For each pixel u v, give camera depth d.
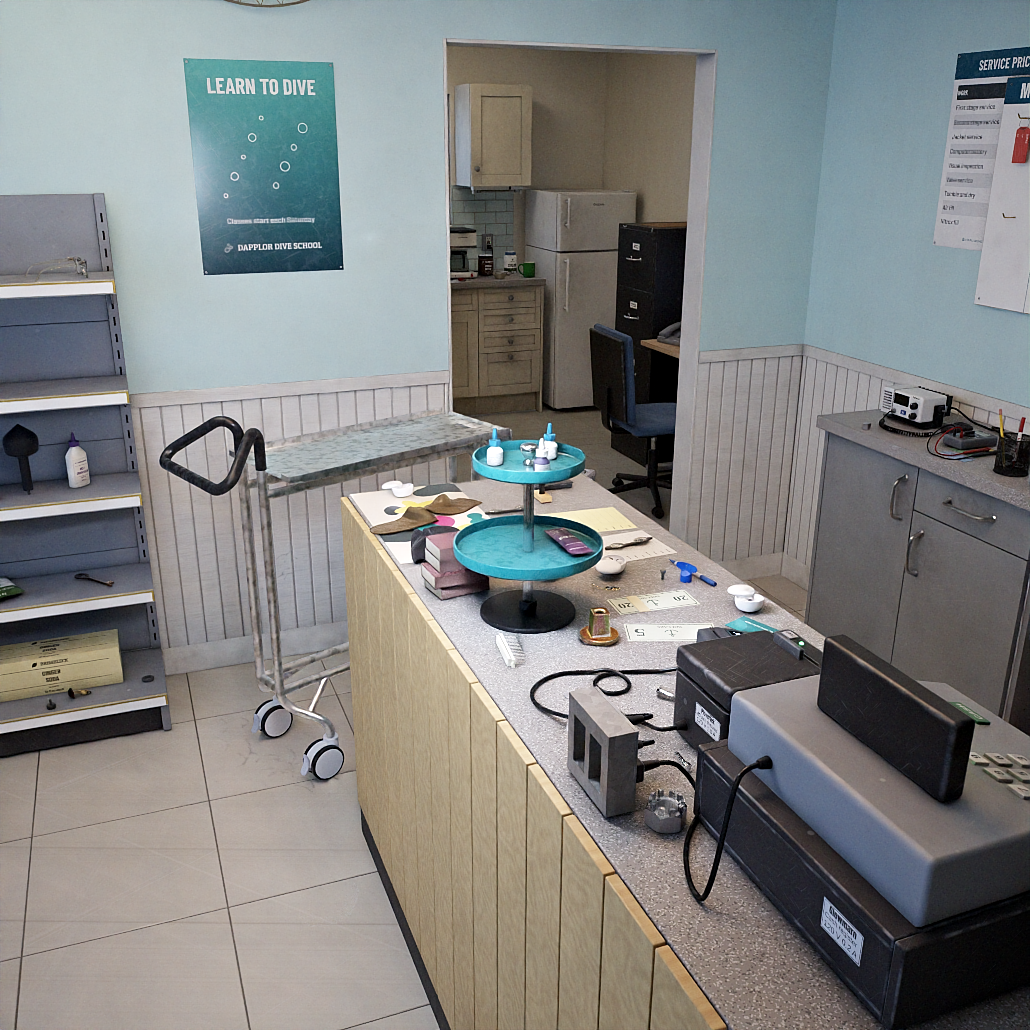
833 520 3.368
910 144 3.395
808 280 3.971
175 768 3.009
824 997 0.995
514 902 1.501
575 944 1.280
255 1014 2.156
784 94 3.681
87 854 2.641
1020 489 2.606
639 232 5.568
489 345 6.743
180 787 2.920
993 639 2.781
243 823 2.766
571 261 6.655
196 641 3.537
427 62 3.202
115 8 2.853
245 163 3.103
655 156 6.522
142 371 3.189
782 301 3.959
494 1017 1.683
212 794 2.889
